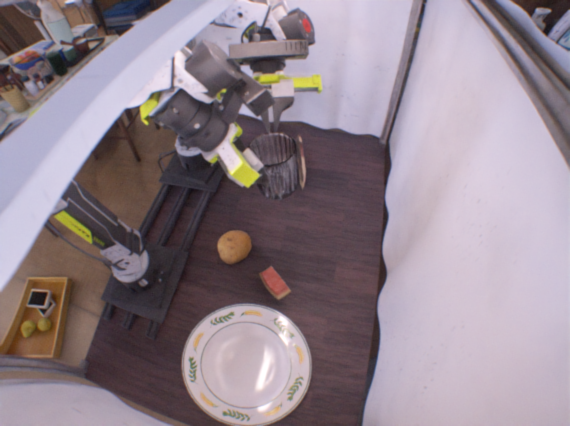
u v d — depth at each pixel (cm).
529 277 18.8
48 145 8.7
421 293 45.3
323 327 65.9
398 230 66.0
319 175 91.3
